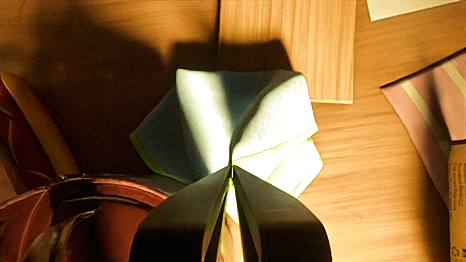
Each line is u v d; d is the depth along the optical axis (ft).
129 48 0.914
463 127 0.886
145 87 0.894
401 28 0.941
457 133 0.882
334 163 0.864
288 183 0.844
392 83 0.910
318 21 0.893
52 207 0.498
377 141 0.878
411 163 0.869
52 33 0.916
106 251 0.471
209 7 0.945
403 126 0.887
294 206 0.268
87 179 0.505
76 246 0.474
